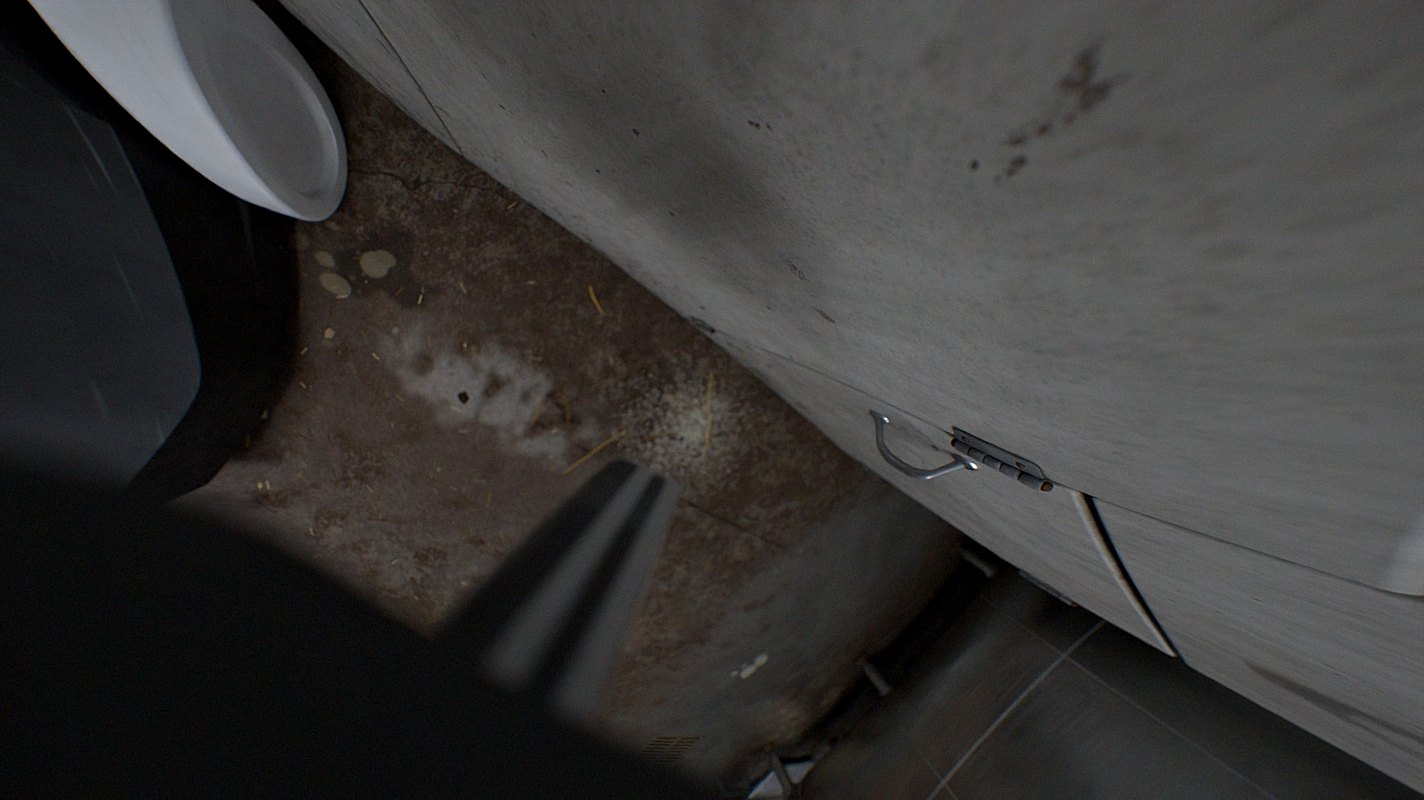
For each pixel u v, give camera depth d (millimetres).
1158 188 59
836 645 1544
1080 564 290
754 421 937
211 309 409
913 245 108
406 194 540
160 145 370
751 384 899
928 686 1295
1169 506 139
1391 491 95
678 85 106
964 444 226
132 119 358
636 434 845
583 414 790
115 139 350
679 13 81
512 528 821
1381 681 197
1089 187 63
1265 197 57
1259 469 103
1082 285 78
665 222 259
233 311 431
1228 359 78
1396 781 886
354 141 495
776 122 98
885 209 102
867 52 64
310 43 460
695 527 989
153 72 327
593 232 466
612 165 211
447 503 750
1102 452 129
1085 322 85
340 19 278
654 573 1000
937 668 1311
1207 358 80
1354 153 53
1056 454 152
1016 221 74
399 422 664
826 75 73
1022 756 1071
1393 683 193
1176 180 58
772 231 171
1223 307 70
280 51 397
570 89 146
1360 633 163
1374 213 57
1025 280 86
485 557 822
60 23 317
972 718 1157
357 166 505
